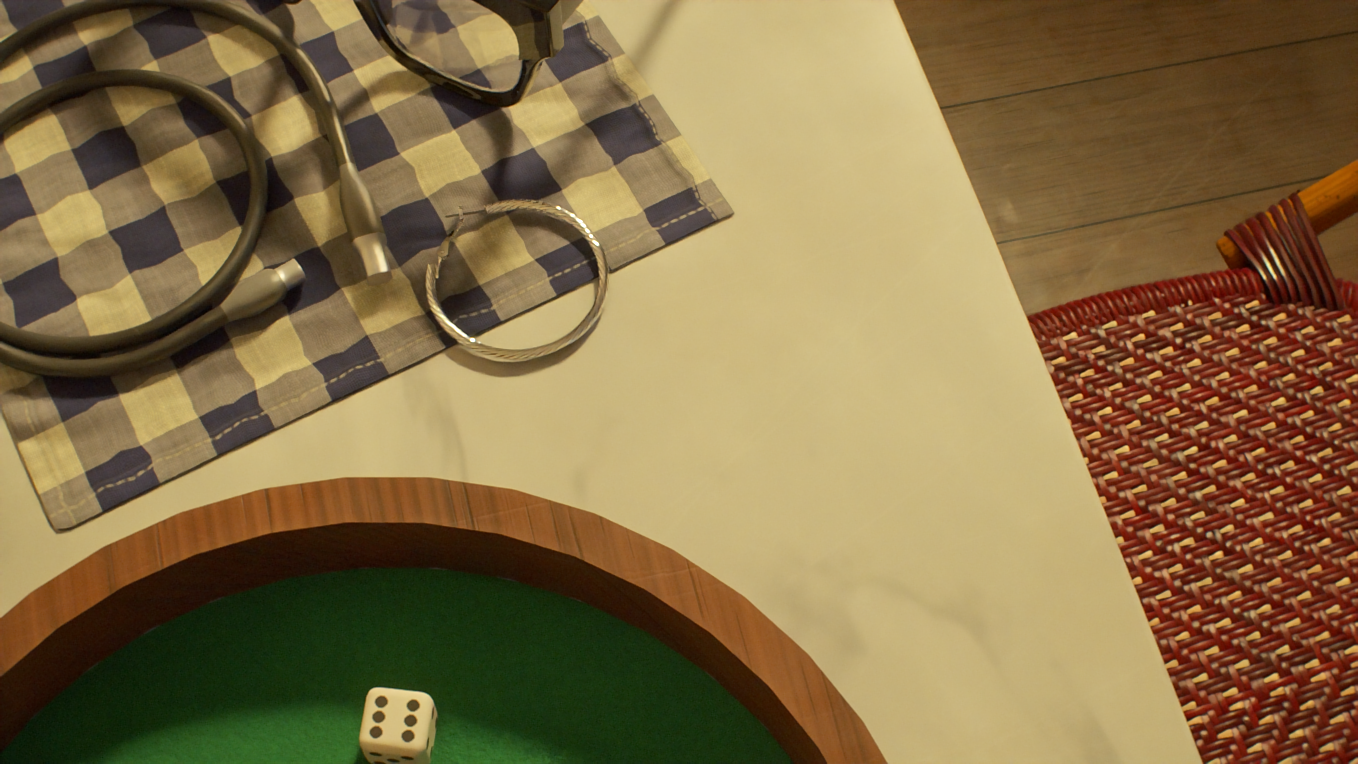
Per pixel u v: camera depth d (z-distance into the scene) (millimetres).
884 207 543
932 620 487
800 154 552
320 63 566
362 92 561
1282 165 1437
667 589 452
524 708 469
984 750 471
